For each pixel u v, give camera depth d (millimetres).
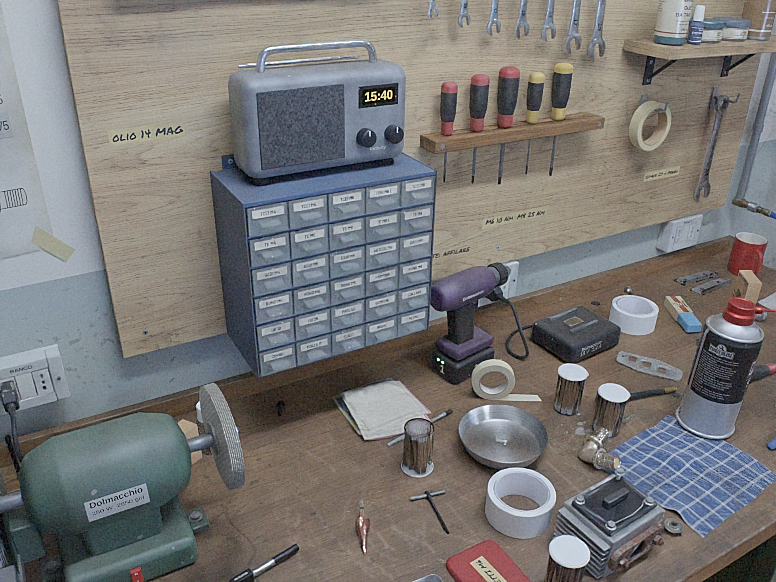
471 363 1315
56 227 994
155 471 854
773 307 1598
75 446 836
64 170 966
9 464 1093
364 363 1374
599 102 1386
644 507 934
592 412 1247
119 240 1021
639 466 1120
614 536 899
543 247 1486
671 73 1455
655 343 1456
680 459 1125
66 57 892
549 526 1004
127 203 1003
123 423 877
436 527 1003
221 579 915
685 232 1714
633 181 1541
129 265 1045
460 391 1297
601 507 934
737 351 1101
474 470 1110
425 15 1111
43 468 814
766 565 1306
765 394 1299
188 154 1017
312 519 1013
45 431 1111
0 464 1085
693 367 1177
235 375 1265
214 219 1083
